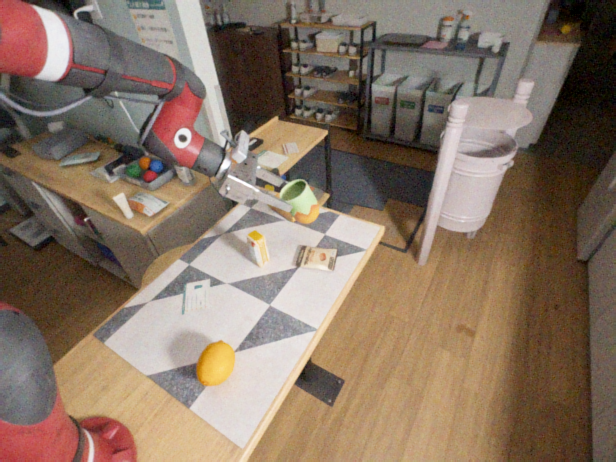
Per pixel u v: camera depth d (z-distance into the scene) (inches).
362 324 71.84
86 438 21.11
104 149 73.13
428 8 107.73
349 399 60.55
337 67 136.38
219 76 153.02
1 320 16.14
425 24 110.92
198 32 47.35
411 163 118.58
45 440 16.65
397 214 98.27
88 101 70.79
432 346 67.12
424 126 118.04
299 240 39.16
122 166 63.98
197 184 60.27
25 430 15.70
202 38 48.24
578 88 159.57
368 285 79.54
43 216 82.18
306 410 59.61
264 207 44.31
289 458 54.28
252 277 35.37
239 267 36.56
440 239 89.49
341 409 59.38
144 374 28.10
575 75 172.42
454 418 57.14
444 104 109.62
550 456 52.20
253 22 143.59
